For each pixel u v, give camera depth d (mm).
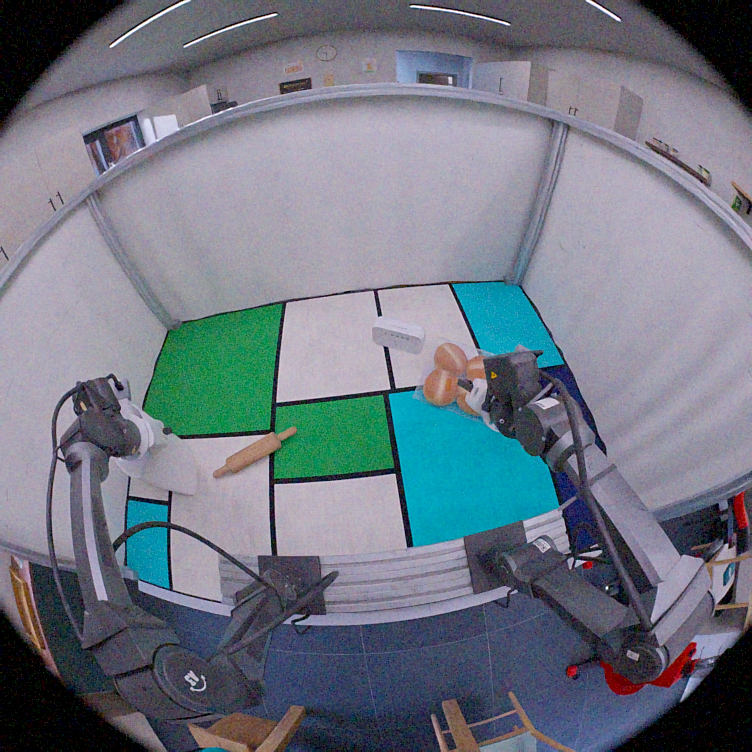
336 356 760
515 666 717
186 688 50
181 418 658
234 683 85
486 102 403
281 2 649
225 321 861
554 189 593
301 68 2256
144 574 396
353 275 863
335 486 566
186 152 421
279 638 881
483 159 564
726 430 204
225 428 643
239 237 673
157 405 681
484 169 589
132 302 654
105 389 254
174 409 674
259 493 553
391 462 594
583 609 164
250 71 2089
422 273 883
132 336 661
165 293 760
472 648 835
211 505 529
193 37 731
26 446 215
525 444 267
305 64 2210
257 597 256
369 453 607
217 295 822
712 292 223
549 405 247
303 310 867
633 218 369
